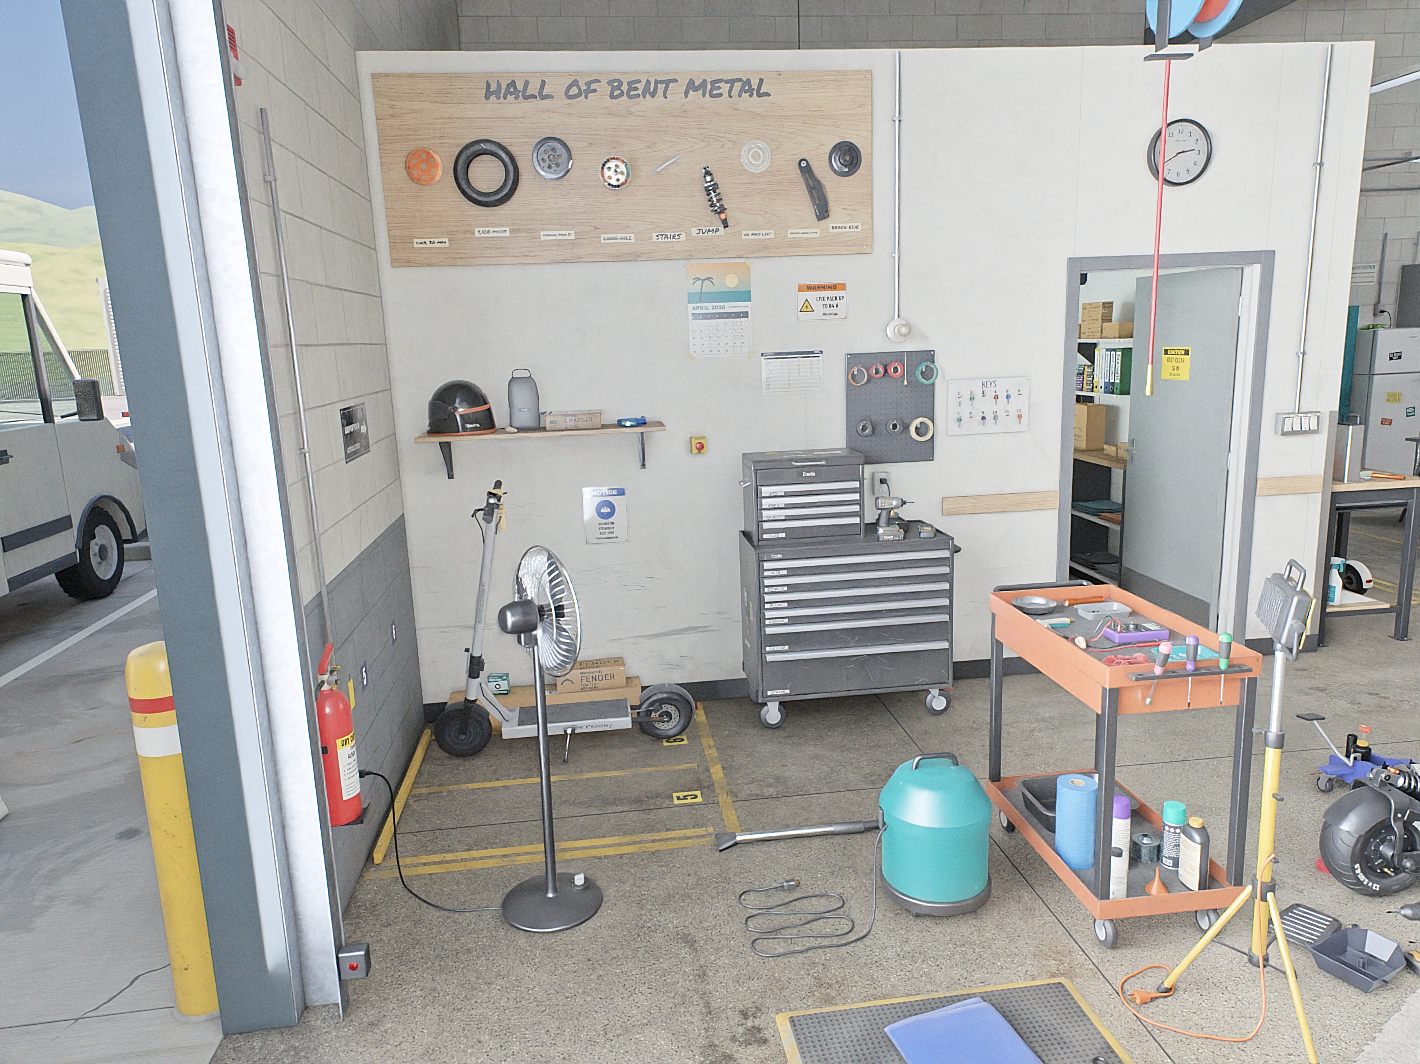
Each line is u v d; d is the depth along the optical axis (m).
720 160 4.396
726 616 4.830
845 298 4.597
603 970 2.842
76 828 3.839
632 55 4.281
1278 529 5.108
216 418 2.345
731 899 3.169
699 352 4.563
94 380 6.922
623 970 2.838
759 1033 2.565
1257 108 4.667
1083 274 7.217
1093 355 7.103
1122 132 4.610
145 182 2.226
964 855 2.939
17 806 4.051
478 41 8.129
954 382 4.729
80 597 7.347
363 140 4.197
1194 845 2.852
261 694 2.531
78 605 7.268
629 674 4.826
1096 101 4.568
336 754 2.839
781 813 3.718
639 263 4.453
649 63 4.296
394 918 3.142
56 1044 2.647
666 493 4.674
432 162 4.251
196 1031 2.668
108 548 7.609
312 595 3.044
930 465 4.810
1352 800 3.007
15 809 4.025
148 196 2.232
